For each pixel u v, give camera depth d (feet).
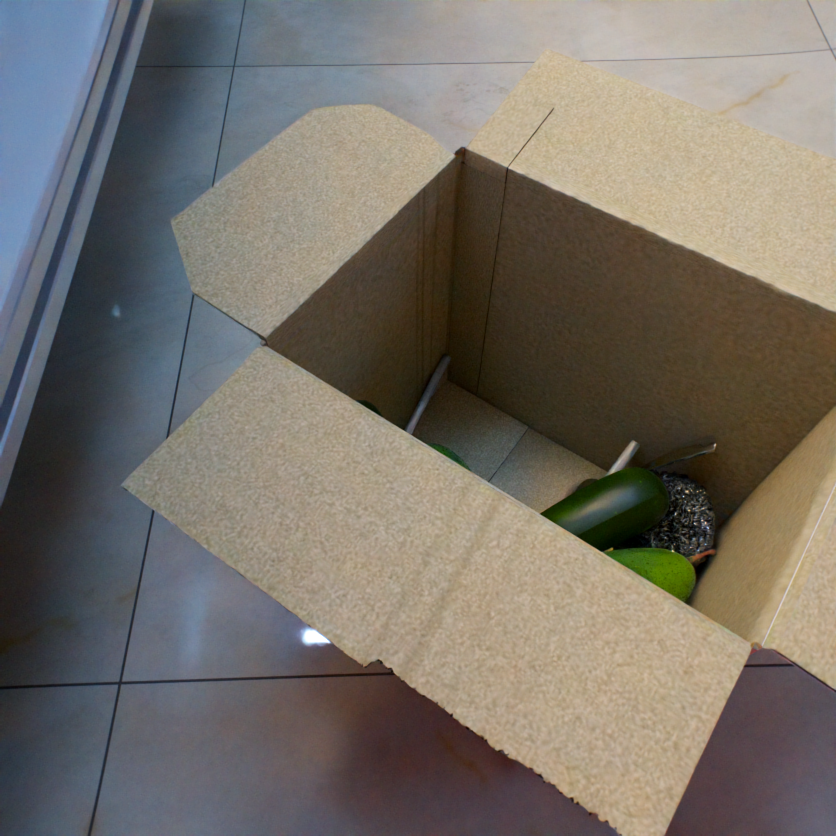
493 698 0.912
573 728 0.893
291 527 1.032
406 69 3.065
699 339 1.463
